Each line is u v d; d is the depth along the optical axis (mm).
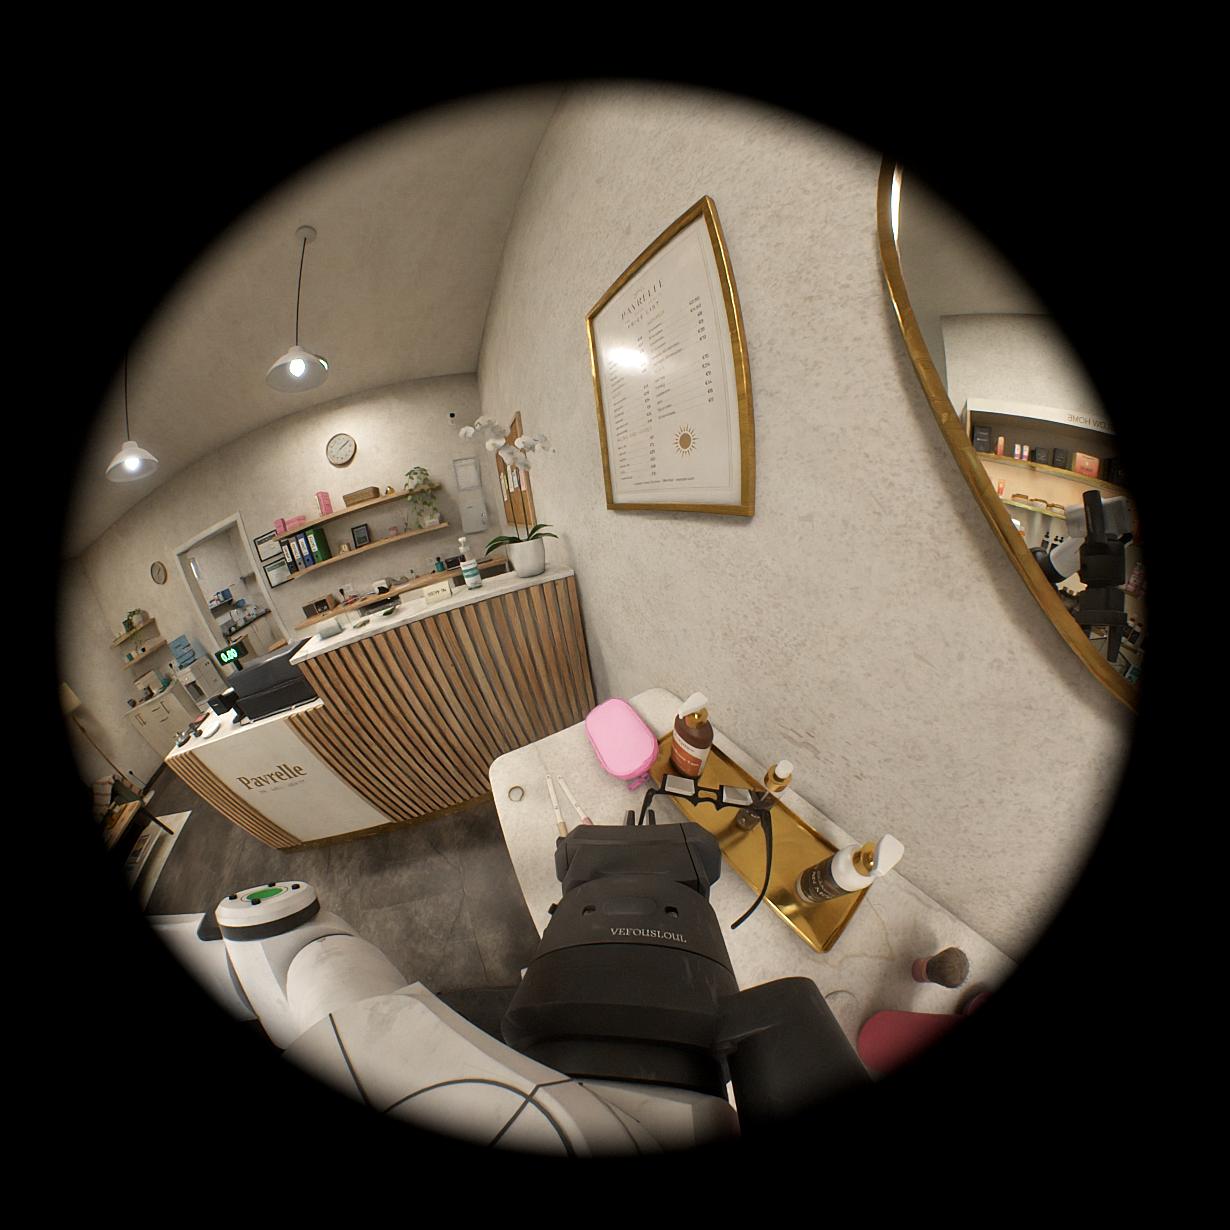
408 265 425
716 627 418
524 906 663
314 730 580
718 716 472
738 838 271
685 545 424
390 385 1425
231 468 838
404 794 854
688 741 340
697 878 95
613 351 362
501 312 785
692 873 100
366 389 1325
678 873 102
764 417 223
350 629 648
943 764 121
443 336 1097
